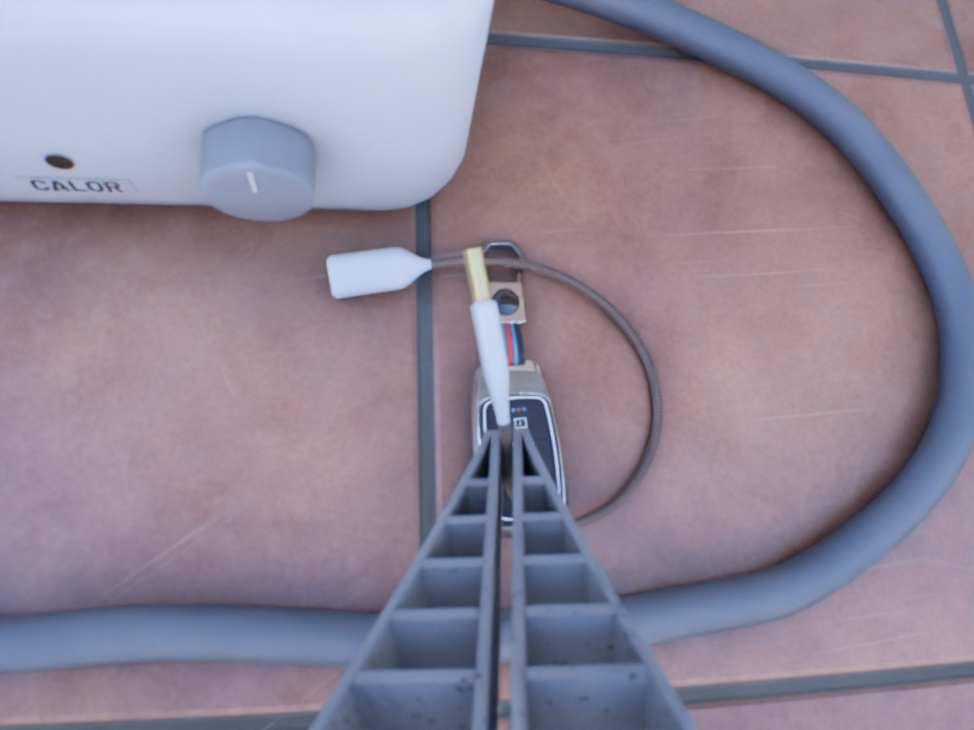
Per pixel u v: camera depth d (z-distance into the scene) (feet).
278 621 0.679
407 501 0.776
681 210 0.930
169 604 0.689
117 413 0.758
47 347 0.767
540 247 0.885
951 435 0.839
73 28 0.534
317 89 0.610
